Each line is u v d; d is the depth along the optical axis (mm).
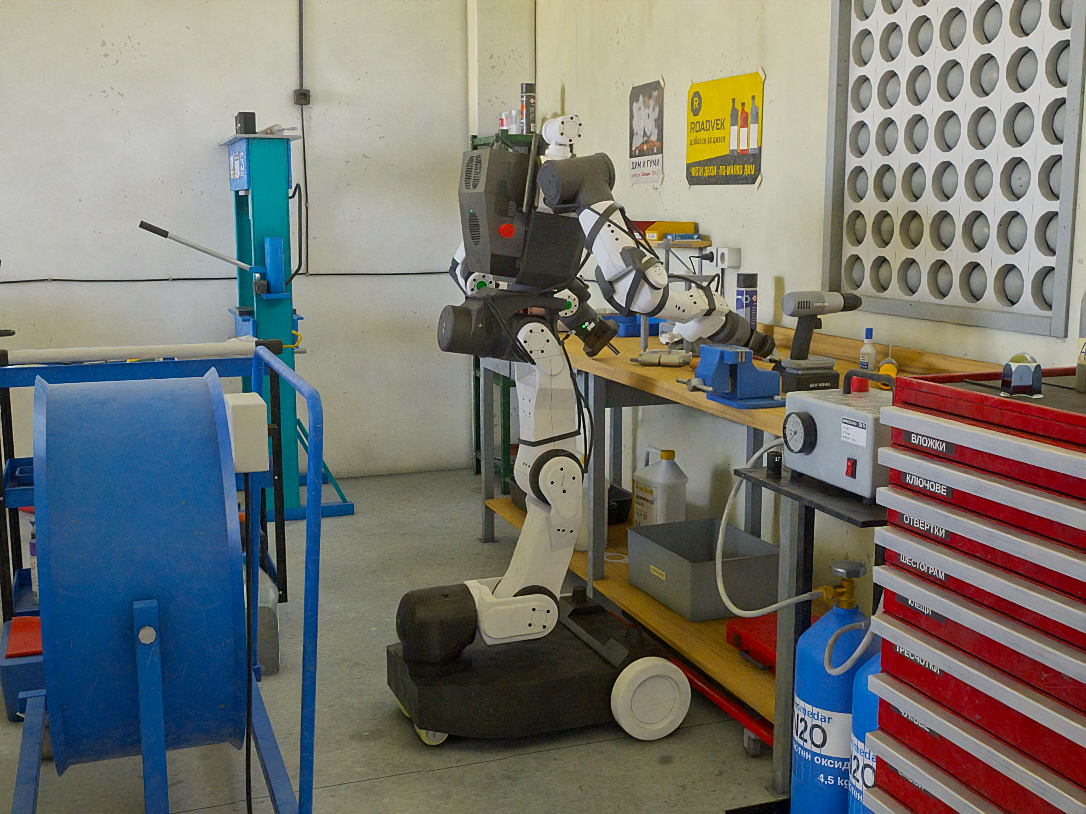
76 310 5275
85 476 2150
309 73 5462
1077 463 1361
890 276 3298
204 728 2298
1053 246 2729
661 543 3646
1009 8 2797
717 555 2265
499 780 2735
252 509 2957
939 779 1637
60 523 2100
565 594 3419
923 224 3158
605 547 3972
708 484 4287
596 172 2681
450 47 5665
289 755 2861
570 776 2753
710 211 4156
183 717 2247
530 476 2957
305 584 2175
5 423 3663
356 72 5534
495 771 2778
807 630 2239
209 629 2173
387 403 5823
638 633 2982
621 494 4406
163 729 2112
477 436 5851
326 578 4227
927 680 1676
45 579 2065
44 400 2272
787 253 3706
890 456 1687
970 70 2933
